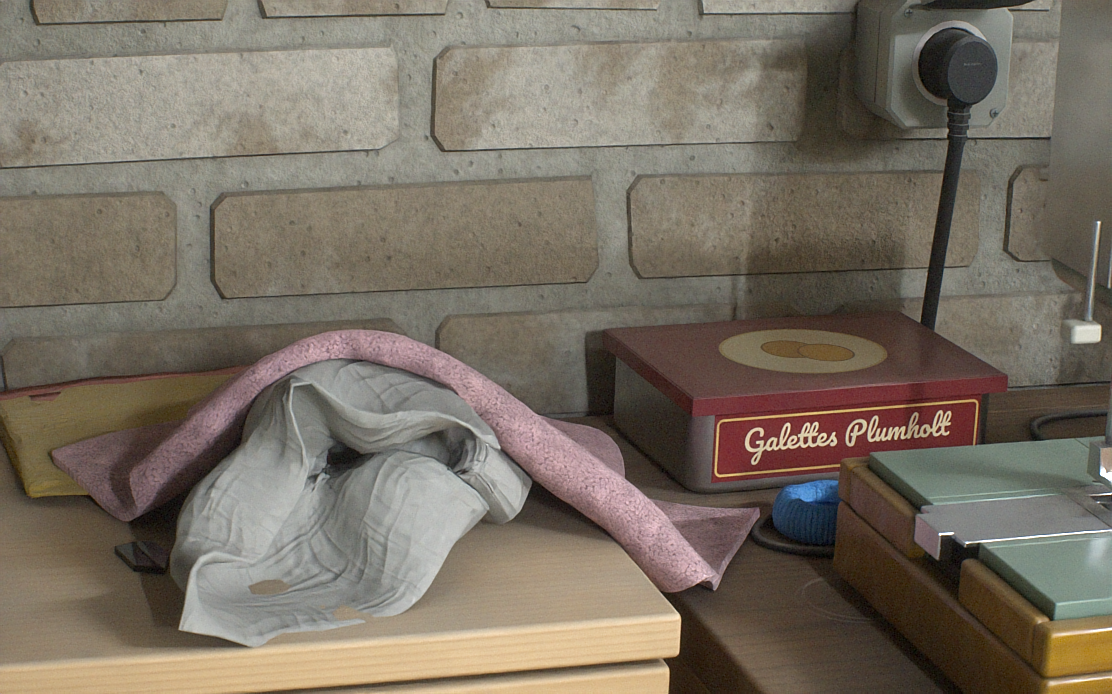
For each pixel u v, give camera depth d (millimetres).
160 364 1311
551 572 1070
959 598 1020
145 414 1223
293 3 1276
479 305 1356
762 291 1402
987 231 1431
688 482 1257
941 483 1087
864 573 1114
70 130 1261
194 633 992
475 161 1332
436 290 1347
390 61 1298
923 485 1084
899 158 1402
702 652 1101
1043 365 1463
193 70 1270
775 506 1209
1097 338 1000
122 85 1262
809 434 1264
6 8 1238
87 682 965
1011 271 1443
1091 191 1006
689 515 1217
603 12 1328
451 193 1329
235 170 1296
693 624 1111
